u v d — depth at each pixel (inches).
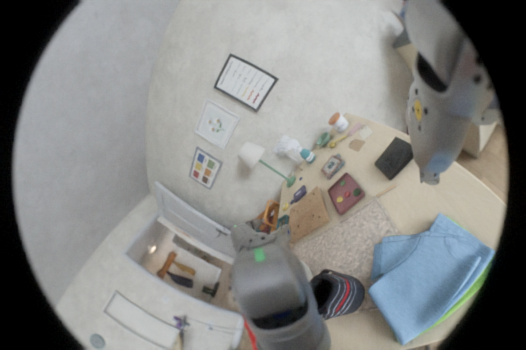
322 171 21.87
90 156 20.00
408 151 7.52
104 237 33.77
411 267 3.50
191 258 129.75
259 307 2.09
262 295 2.20
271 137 33.91
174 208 54.67
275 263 2.72
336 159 19.68
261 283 2.38
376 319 3.21
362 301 4.90
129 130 33.22
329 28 15.71
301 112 28.69
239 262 3.00
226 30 19.96
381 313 3.06
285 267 2.57
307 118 29.12
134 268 36.99
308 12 14.45
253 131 34.04
